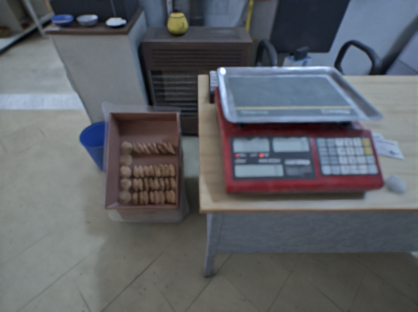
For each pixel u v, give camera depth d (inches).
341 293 37.77
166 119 43.40
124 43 41.15
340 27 56.06
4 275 39.17
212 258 30.23
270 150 17.09
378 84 30.85
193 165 57.72
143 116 41.23
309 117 17.42
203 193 17.92
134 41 44.18
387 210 17.40
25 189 51.94
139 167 41.60
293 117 17.40
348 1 47.22
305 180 16.50
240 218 20.60
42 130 66.93
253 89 20.33
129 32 40.98
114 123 41.05
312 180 16.51
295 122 18.90
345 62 63.23
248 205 17.18
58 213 47.70
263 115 17.52
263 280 39.04
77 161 58.28
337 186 16.56
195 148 62.16
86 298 36.88
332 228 22.75
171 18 43.92
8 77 89.91
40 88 84.11
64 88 84.30
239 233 23.54
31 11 110.64
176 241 43.72
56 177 54.51
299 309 36.12
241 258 41.60
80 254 41.80
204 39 45.24
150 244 43.25
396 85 30.71
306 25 50.34
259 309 36.06
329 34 51.72
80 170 56.15
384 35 57.67
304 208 17.08
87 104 51.69
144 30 52.67
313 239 25.25
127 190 42.72
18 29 115.98
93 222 46.34
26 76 90.66
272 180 16.44
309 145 17.28
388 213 20.12
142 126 44.33
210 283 38.62
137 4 49.17
